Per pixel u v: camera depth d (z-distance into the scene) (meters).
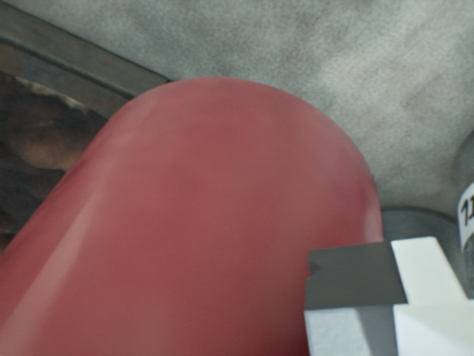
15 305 0.066
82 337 0.059
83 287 0.066
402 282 0.051
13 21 0.236
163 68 0.256
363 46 0.226
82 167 0.101
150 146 0.096
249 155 0.094
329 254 0.059
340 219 0.094
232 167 0.090
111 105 0.230
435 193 0.297
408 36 0.218
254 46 0.236
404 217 0.320
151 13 0.231
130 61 0.255
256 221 0.080
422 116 0.252
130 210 0.079
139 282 0.066
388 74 0.236
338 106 0.256
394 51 0.225
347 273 0.054
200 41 0.239
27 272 0.072
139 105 0.118
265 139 0.100
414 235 0.334
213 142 0.096
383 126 0.262
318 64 0.238
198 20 0.230
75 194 0.089
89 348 0.058
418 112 0.251
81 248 0.073
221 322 0.063
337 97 0.252
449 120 0.251
